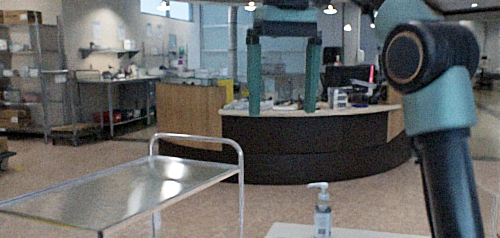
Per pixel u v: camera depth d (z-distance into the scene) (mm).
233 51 10974
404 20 403
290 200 4103
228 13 10881
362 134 4773
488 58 19295
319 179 4637
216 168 2204
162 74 5259
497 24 19272
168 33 10279
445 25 389
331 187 4512
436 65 370
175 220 3598
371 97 5000
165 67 9911
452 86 375
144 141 6907
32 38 7014
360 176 4855
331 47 10120
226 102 4654
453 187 377
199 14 11996
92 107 7081
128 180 1989
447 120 372
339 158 4681
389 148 5135
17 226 3463
